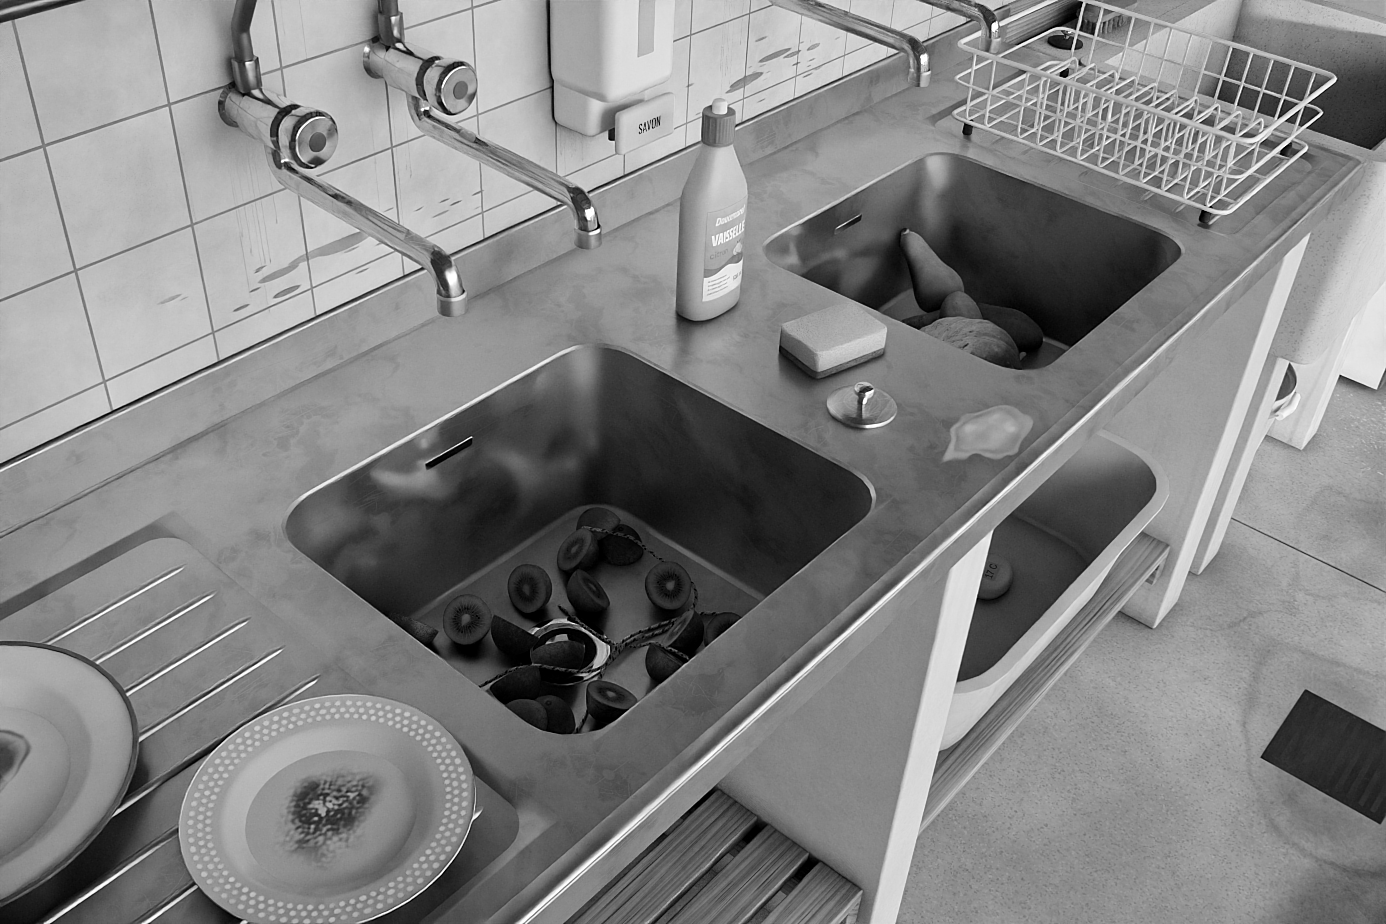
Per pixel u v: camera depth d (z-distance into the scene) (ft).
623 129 4.434
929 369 4.485
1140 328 4.761
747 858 5.596
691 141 5.299
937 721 4.991
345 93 3.904
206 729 3.160
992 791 6.701
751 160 5.651
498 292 4.744
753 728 3.265
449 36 4.112
